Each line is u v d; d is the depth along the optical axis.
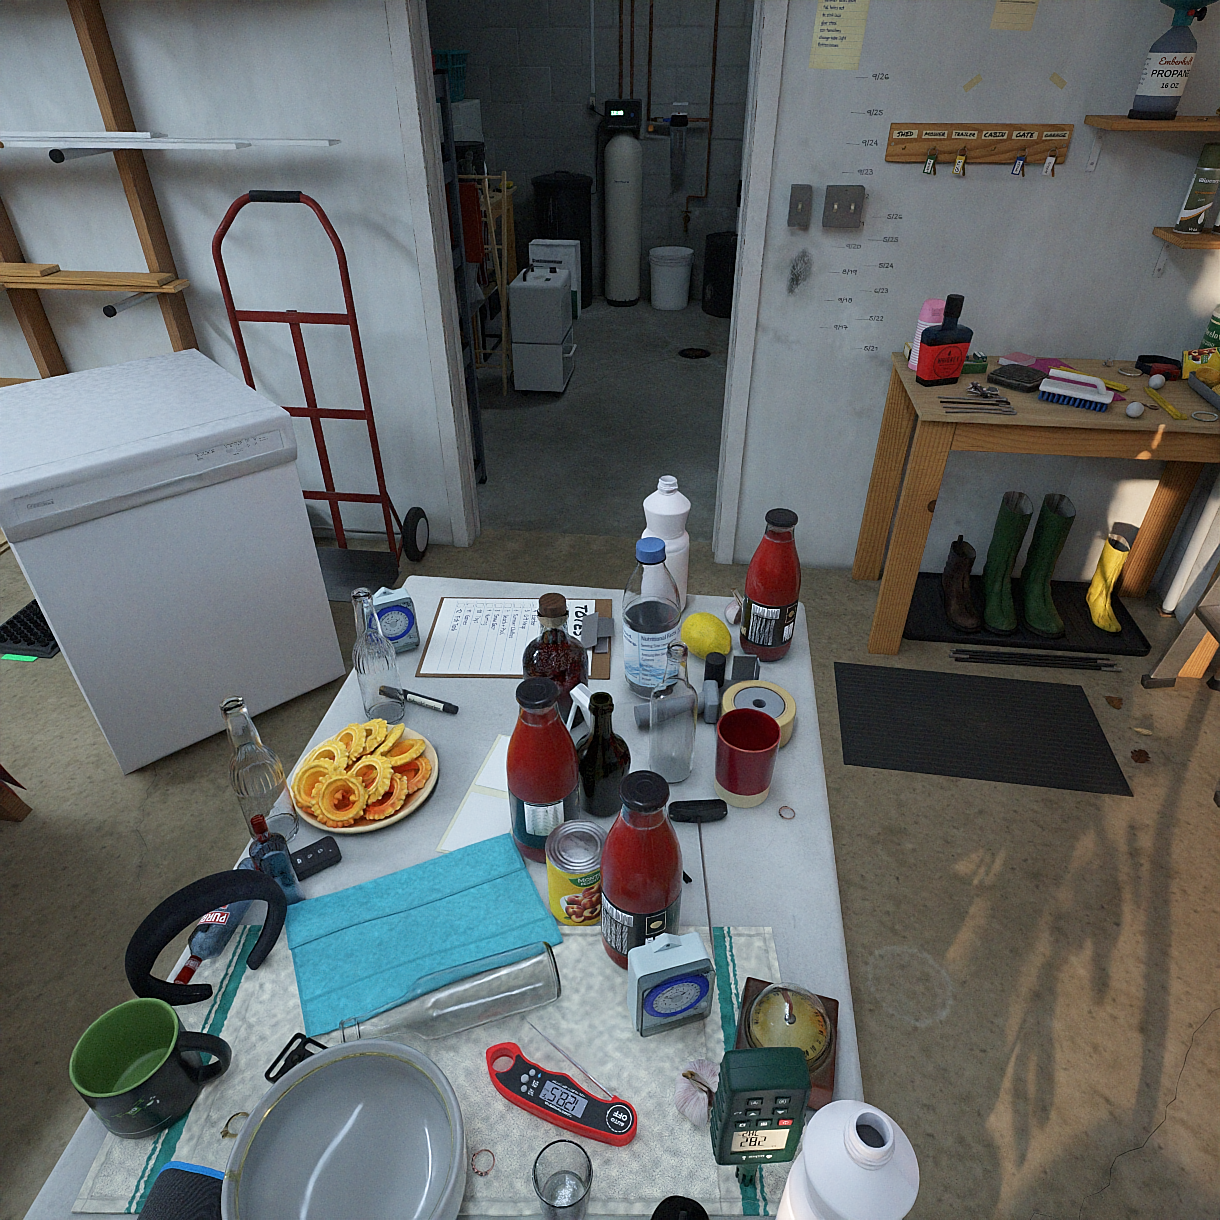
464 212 3.899
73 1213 0.732
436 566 3.010
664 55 5.180
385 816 1.077
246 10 2.227
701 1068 0.790
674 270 5.603
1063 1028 1.609
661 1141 0.774
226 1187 0.668
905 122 2.180
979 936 1.773
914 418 2.629
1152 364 2.310
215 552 1.983
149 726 2.069
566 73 5.302
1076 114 2.123
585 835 0.948
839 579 2.929
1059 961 1.725
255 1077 0.823
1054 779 2.139
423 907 0.984
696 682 1.326
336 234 2.331
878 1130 0.563
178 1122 0.789
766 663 1.366
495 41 5.252
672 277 5.630
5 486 1.617
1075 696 2.405
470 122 5.288
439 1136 0.751
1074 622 2.700
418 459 2.943
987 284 2.379
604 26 5.137
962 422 2.127
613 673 1.346
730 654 1.386
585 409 4.258
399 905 0.984
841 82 2.148
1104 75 2.070
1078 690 2.427
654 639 1.212
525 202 5.774
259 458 1.924
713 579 2.932
